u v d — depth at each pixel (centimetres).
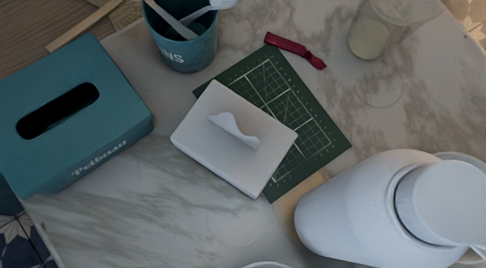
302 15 56.5
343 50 55.5
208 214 49.1
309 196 42.7
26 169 42.3
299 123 52.3
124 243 47.8
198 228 48.6
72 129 43.6
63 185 47.4
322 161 51.3
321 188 38.2
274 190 50.0
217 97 48.3
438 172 22.5
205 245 48.2
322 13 56.7
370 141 52.6
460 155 46.7
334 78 54.5
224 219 49.1
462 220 22.0
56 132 43.4
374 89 54.4
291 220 49.5
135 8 86.5
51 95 44.3
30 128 50.0
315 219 37.1
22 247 116.6
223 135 47.2
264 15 56.1
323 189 36.7
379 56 53.7
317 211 36.3
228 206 49.5
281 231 49.1
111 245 47.6
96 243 47.6
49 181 42.6
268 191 49.9
